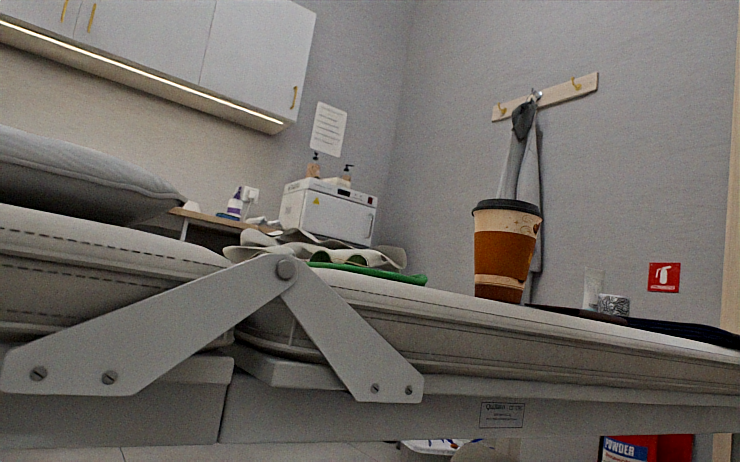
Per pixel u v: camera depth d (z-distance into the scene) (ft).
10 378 0.771
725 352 2.306
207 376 0.999
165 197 1.335
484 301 1.497
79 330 0.824
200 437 1.125
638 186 5.779
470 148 8.403
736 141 4.970
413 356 1.243
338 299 1.114
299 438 1.260
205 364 0.997
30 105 6.987
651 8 6.113
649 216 5.598
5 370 0.768
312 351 1.102
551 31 7.415
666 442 4.895
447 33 9.673
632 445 4.666
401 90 10.673
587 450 5.635
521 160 6.968
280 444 6.317
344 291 1.155
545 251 6.685
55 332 0.821
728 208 4.906
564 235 6.486
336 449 6.477
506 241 1.803
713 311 4.869
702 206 5.153
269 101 7.852
